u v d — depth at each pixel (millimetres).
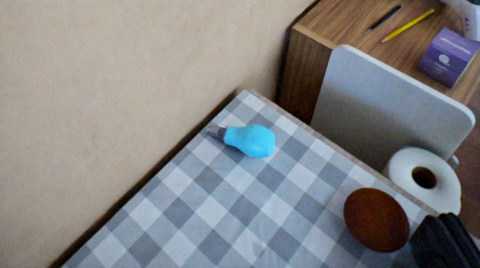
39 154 452
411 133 748
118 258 569
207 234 590
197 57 624
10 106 389
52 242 555
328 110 876
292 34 849
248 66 797
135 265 562
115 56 473
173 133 683
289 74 927
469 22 774
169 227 598
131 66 506
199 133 709
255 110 741
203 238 586
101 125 515
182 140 723
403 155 723
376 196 606
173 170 661
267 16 755
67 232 573
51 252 565
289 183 642
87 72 449
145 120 593
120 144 571
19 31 357
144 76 538
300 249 574
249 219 604
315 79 875
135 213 613
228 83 761
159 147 667
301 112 972
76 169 519
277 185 640
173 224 601
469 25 776
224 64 709
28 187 464
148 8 478
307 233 589
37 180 470
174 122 667
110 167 579
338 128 885
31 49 376
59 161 485
